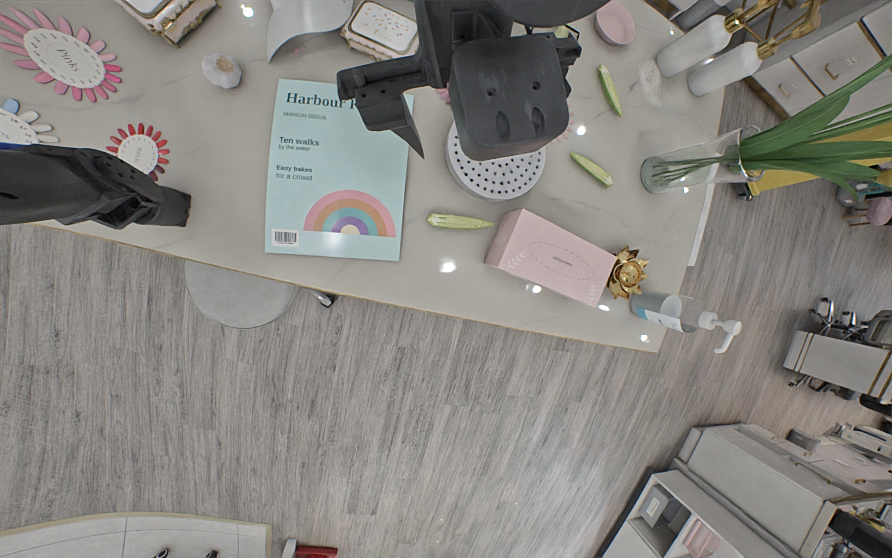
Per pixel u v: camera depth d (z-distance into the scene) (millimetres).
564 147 445
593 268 417
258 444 1141
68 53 254
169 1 242
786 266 1979
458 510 1494
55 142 265
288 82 325
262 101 325
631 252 497
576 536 1851
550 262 396
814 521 1166
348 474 1279
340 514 1309
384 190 384
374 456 1297
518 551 1715
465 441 1411
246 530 1190
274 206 350
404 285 420
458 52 90
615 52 438
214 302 626
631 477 1863
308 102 337
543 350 1428
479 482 1489
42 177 163
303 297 1095
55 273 812
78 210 192
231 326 664
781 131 260
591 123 450
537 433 1524
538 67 95
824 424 3012
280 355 1108
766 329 2036
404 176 387
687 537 1457
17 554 947
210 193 329
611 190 482
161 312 949
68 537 977
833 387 2855
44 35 249
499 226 438
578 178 461
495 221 438
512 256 380
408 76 148
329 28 294
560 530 1779
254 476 1158
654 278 544
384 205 387
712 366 1875
